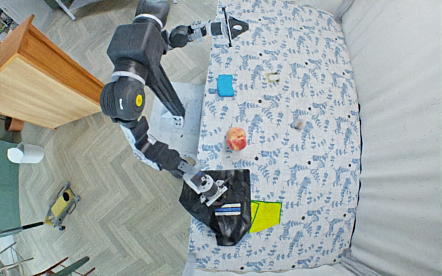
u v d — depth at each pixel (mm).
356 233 671
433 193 282
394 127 537
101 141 1620
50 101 1081
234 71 834
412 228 338
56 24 1963
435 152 301
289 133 784
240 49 854
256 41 862
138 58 413
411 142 427
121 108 396
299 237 707
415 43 352
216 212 734
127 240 1465
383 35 538
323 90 816
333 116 794
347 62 845
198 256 704
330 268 627
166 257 1439
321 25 888
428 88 329
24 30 496
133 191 1542
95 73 1747
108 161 1588
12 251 1288
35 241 1418
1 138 1453
